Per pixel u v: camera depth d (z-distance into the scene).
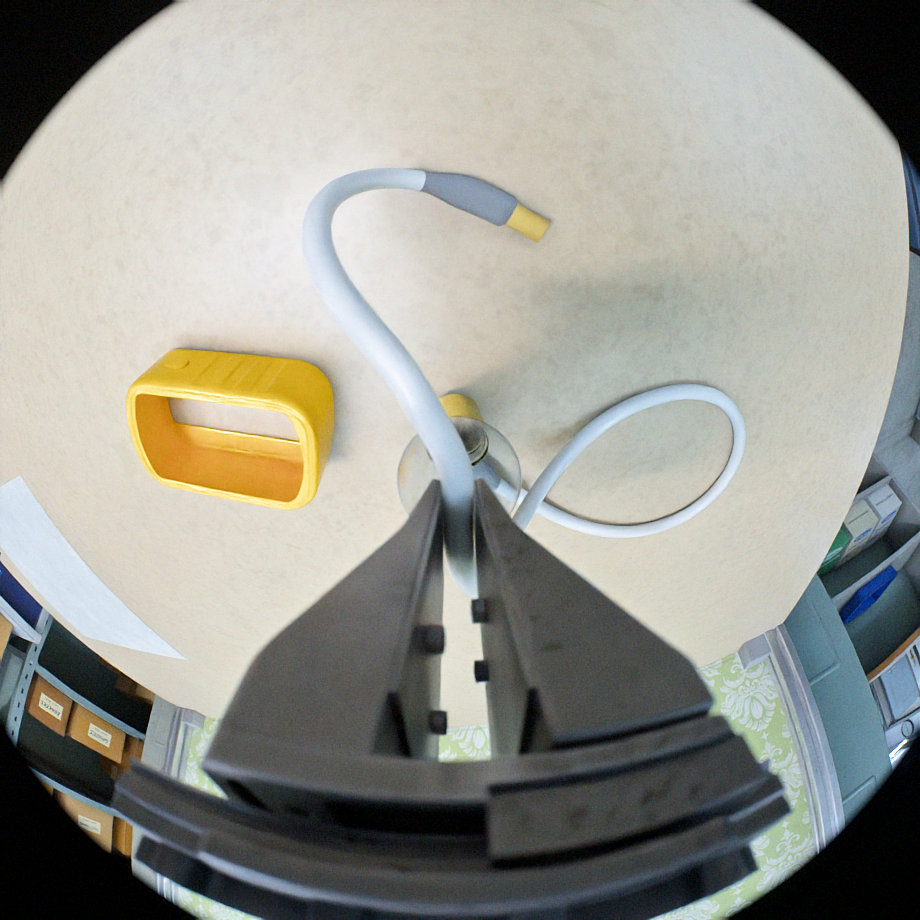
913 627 0.568
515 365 0.176
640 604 0.313
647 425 0.198
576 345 0.170
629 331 0.166
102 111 0.069
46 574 0.297
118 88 0.064
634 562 0.272
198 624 0.322
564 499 0.227
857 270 0.132
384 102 0.104
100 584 0.291
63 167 0.079
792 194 0.115
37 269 0.108
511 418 0.192
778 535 0.276
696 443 0.207
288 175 0.118
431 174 0.114
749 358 0.174
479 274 0.150
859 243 0.121
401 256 0.144
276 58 0.083
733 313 0.159
